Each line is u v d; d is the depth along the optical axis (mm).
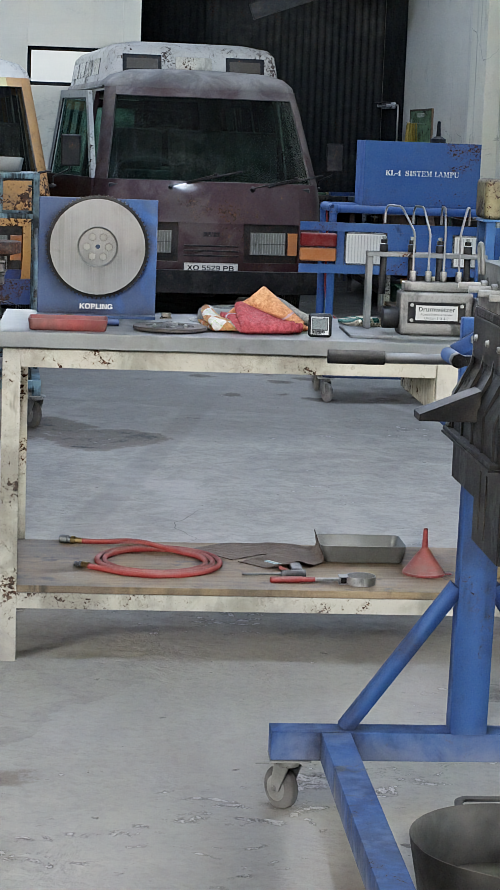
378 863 3132
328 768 3687
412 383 5174
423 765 4177
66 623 5260
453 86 15939
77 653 4964
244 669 4875
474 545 3758
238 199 12597
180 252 12532
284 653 5040
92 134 12780
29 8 17111
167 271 12383
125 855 3592
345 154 19920
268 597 4894
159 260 12551
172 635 5178
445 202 9761
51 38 17169
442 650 5130
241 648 5073
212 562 5115
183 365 4778
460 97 15618
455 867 3294
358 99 19838
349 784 3511
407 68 18353
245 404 9666
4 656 4865
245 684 4742
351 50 19742
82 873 3496
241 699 4615
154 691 4653
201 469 7750
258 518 6804
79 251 5119
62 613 5367
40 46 17219
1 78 11571
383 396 10168
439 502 7237
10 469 4787
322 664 4949
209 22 19596
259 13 17237
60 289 5148
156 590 4872
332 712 4538
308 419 9236
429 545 6459
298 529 6640
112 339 4734
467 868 3581
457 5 15845
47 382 10212
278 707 4562
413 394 5154
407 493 7396
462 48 15581
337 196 19052
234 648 5071
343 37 19720
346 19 19688
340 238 9714
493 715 4563
